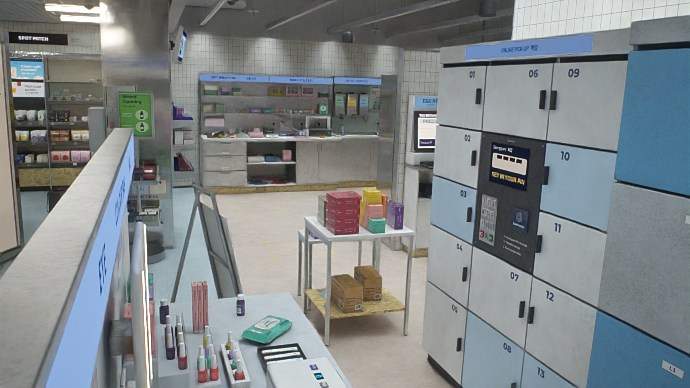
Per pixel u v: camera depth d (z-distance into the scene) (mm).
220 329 1812
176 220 6809
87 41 8062
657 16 2319
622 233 1784
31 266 461
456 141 2977
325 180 8990
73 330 411
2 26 7670
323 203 3713
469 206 2874
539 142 2337
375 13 8714
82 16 7011
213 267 2480
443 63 3087
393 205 3726
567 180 2182
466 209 2903
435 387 3166
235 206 7695
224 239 2182
